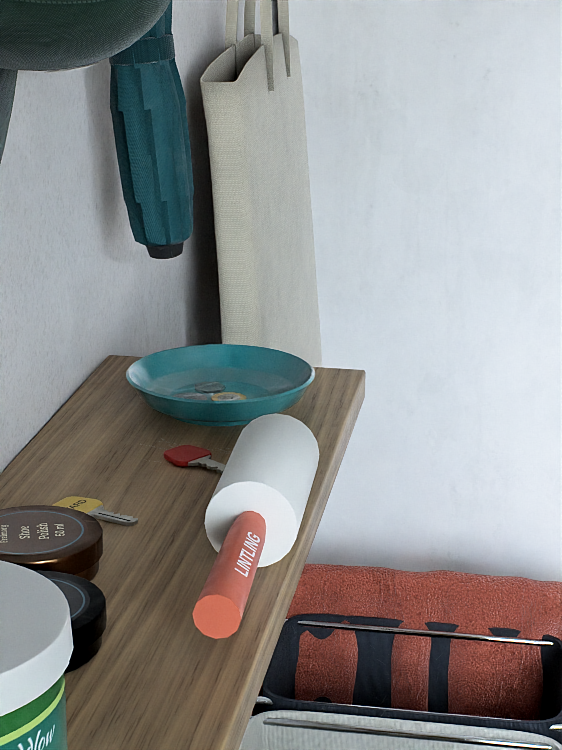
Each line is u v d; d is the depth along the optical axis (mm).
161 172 1021
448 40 1708
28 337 970
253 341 1330
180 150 1025
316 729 1511
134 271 1219
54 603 554
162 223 1035
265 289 1354
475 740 1486
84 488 907
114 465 942
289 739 1529
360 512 1895
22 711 521
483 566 1890
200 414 987
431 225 1773
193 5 1368
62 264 1031
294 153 1512
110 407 1042
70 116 1030
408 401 1842
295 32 1733
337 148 1764
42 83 968
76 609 711
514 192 1747
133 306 1223
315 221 1794
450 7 1697
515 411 1824
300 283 1518
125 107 1011
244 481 794
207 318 1507
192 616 755
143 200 1028
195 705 675
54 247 1012
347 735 1519
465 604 1693
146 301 1263
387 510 1888
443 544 1890
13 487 908
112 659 714
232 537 763
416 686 1715
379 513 1891
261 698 1555
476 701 1702
